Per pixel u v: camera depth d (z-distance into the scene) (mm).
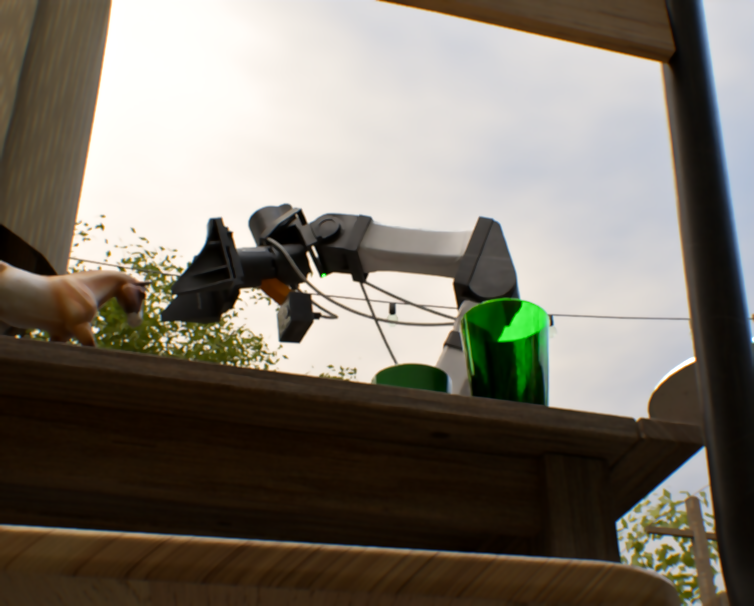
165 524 1045
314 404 827
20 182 1271
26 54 1381
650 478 936
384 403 833
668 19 467
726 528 367
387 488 855
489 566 354
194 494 820
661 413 3777
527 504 878
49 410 822
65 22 1459
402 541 1071
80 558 337
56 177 1326
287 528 1045
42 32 1415
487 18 440
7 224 1226
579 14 450
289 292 1409
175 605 361
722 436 380
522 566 355
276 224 1466
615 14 456
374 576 347
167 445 829
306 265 1451
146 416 839
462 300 1337
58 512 1017
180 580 341
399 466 868
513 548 979
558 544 844
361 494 846
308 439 862
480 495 872
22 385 807
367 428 861
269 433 856
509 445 884
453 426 856
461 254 1375
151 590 348
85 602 359
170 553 341
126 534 344
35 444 804
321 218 1448
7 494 982
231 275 1356
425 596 350
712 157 431
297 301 1405
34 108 1343
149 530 1054
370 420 849
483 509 865
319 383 829
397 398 838
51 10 1447
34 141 1319
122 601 358
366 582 346
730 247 413
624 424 877
